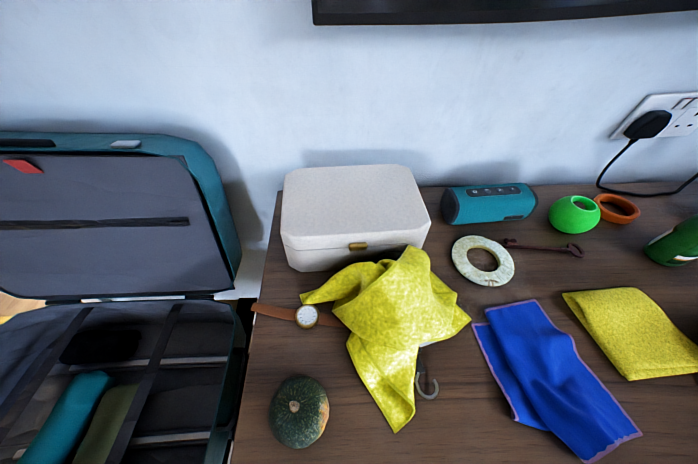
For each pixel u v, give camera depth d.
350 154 0.582
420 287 0.373
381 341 0.365
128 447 0.578
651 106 0.517
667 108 0.522
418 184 0.654
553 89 0.491
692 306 0.448
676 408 0.360
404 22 0.359
